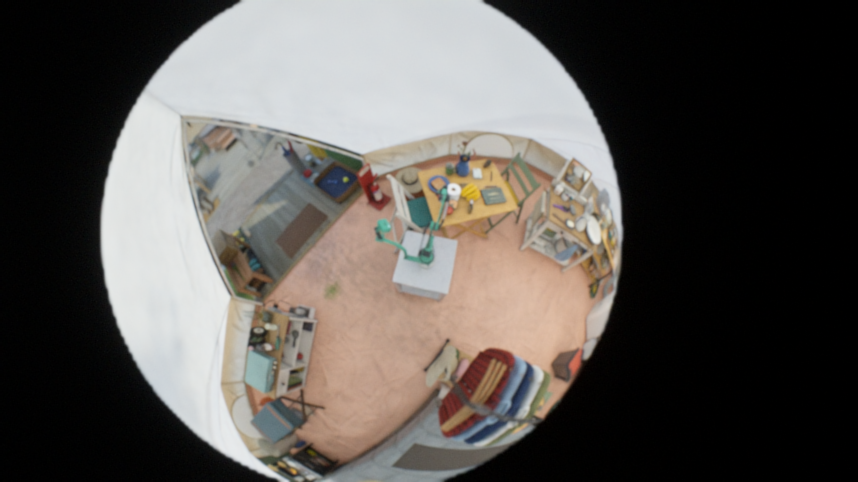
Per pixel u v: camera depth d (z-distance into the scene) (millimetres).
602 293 1020
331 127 904
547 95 130
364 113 566
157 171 468
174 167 713
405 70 248
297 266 2542
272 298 2435
